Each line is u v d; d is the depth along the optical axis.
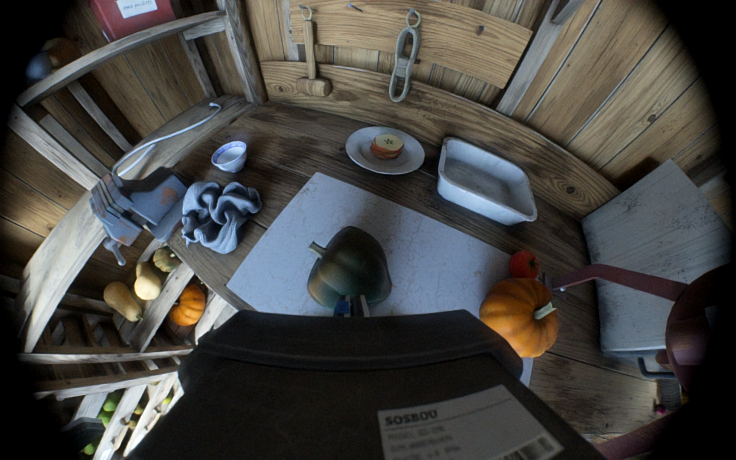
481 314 0.218
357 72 0.370
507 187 0.392
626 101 0.160
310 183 0.349
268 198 0.325
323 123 0.473
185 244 0.260
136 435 0.260
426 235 0.307
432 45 0.262
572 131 0.280
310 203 0.324
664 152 0.149
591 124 0.241
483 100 0.353
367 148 0.413
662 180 0.139
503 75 0.245
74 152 0.220
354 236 0.191
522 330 0.162
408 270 0.272
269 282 0.246
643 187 0.181
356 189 0.348
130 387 0.283
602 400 0.137
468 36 0.221
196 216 0.275
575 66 0.188
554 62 0.208
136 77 0.335
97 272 0.400
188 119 0.489
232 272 0.248
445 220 0.329
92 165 0.285
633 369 0.150
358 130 0.431
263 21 0.359
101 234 0.238
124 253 0.517
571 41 0.161
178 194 0.282
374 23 0.264
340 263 0.168
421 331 0.050
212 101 0.568
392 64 0.379
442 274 0.272
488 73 0.257
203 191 0.274
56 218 0.228
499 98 0.304
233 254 0.263
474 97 0.358
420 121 0.412
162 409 0.465
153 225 0.256
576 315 0.233
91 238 0.222
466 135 0.384
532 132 0.294
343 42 0.317
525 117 0.327
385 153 0.381
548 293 0.186
